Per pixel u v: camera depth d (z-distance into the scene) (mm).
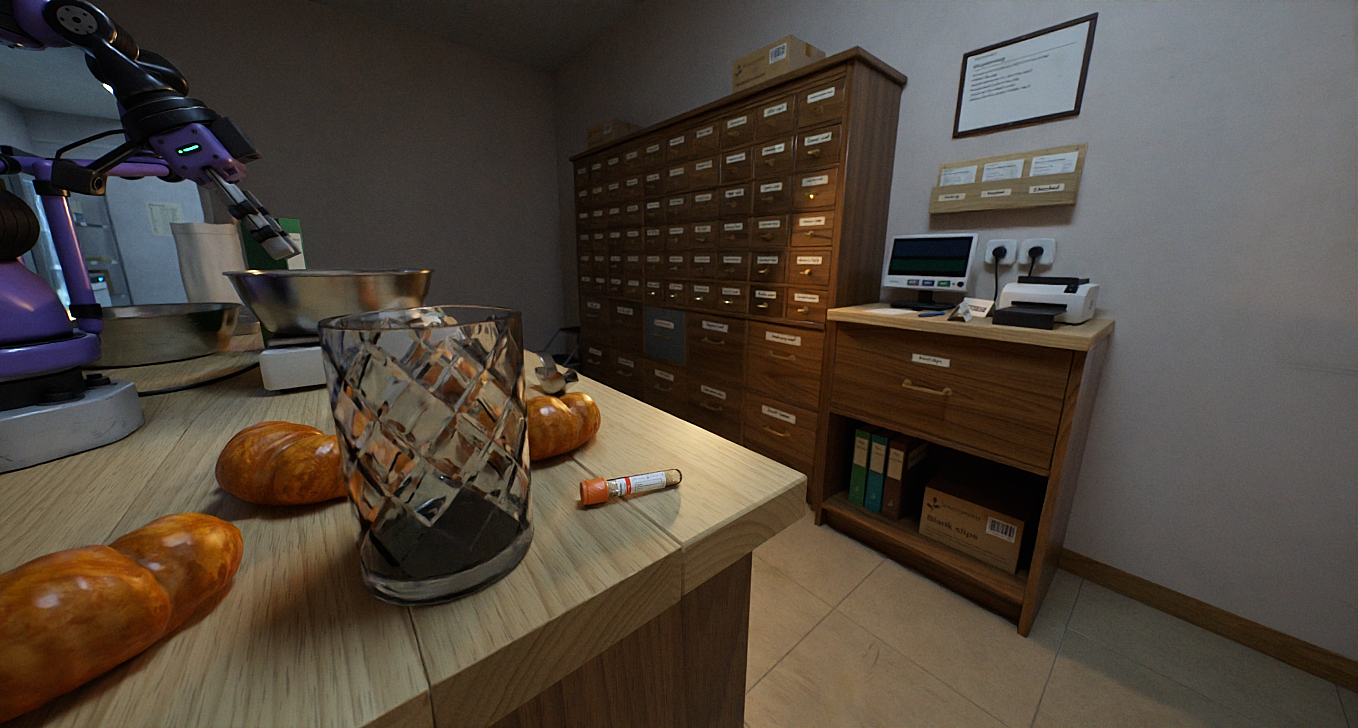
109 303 4300
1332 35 940
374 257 3108
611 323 2785
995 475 1521
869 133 1513
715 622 351
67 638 162
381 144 3027
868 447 1543
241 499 293
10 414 351
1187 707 985
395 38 2981
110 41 367
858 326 1416
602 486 304
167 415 476
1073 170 1266
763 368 1848
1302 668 1073
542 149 3749
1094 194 1255
